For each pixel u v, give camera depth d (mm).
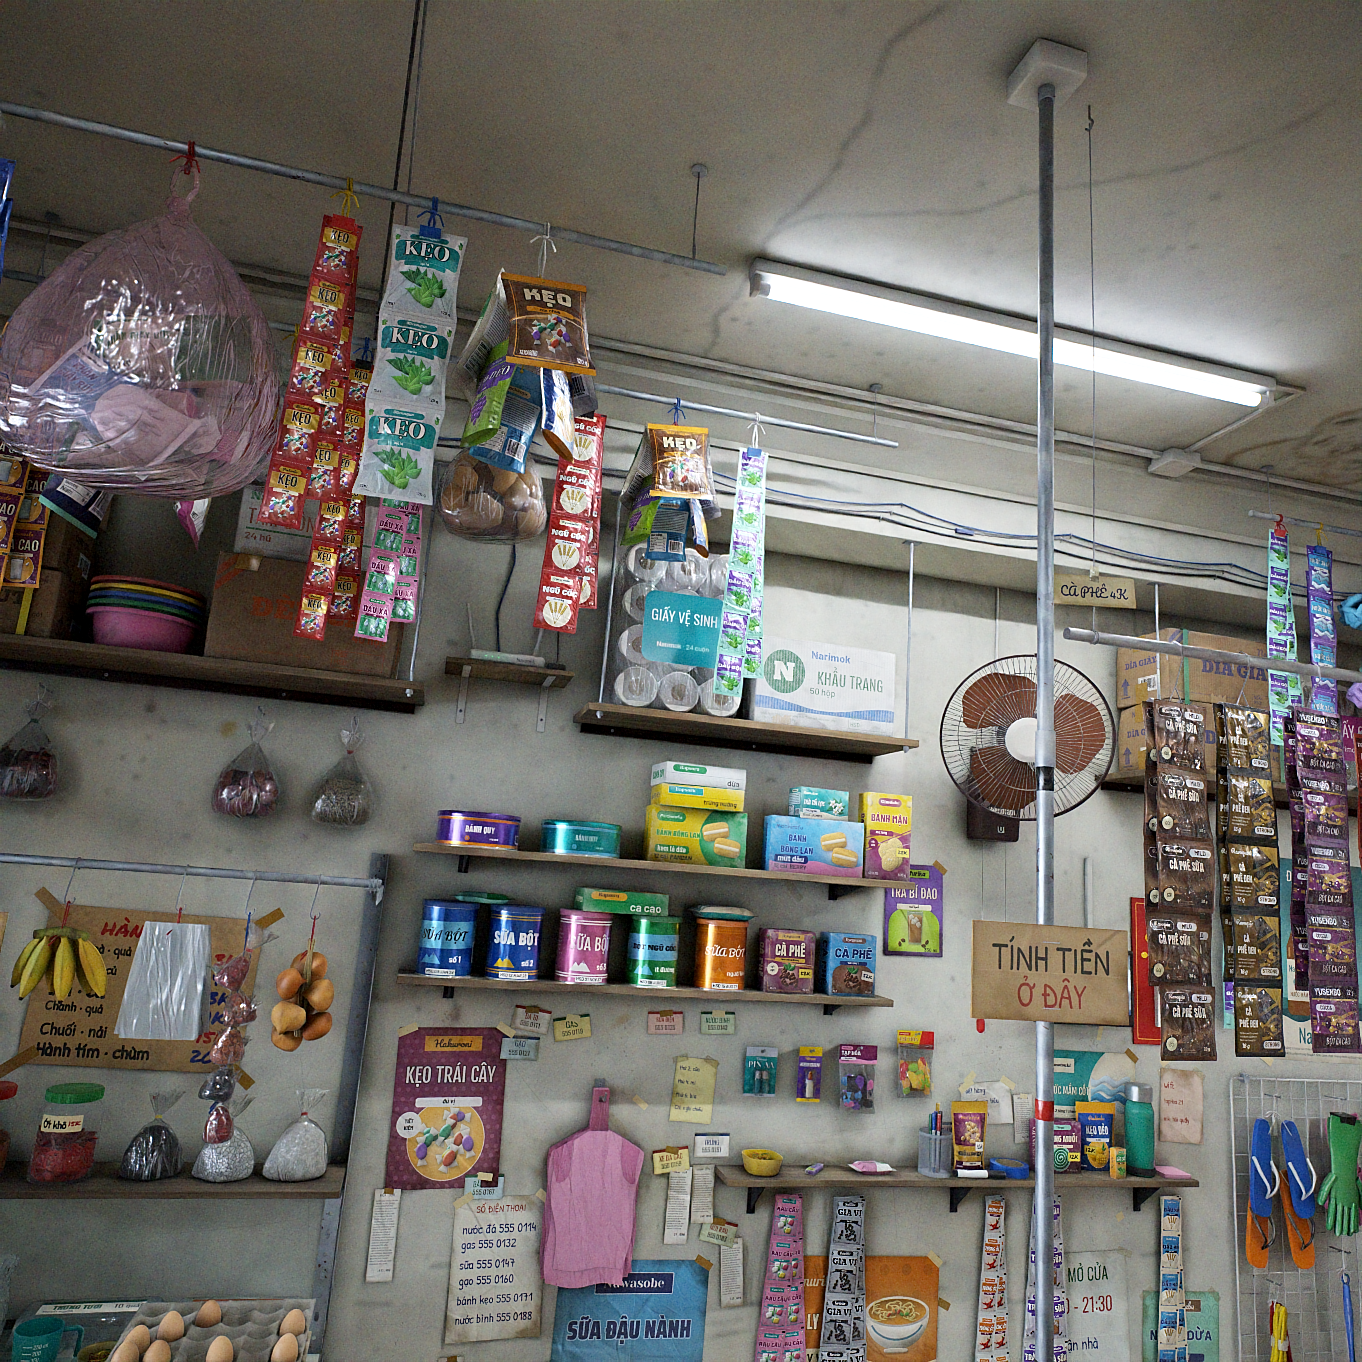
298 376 1433
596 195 1747
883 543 2558
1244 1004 1253
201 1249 2074
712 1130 2380
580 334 1469
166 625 2085
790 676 2387
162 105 1612
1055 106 1421
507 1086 2281
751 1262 2349
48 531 2028
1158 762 1279
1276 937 1292
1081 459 2568
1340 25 1305
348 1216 2153
